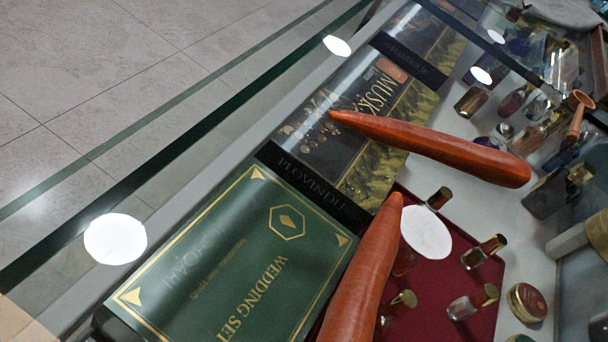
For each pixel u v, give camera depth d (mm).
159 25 1698
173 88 1519
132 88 1443
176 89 1522
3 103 1215
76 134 1249
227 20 1907
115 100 1383
